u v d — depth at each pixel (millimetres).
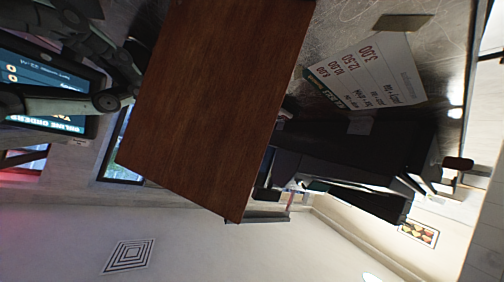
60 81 265
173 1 132
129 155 128
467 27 89
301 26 103
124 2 173
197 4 125
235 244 2074
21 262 1093
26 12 98
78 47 142
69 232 1435
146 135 125
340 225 3834
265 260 1969
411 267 2643
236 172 104
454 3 81
